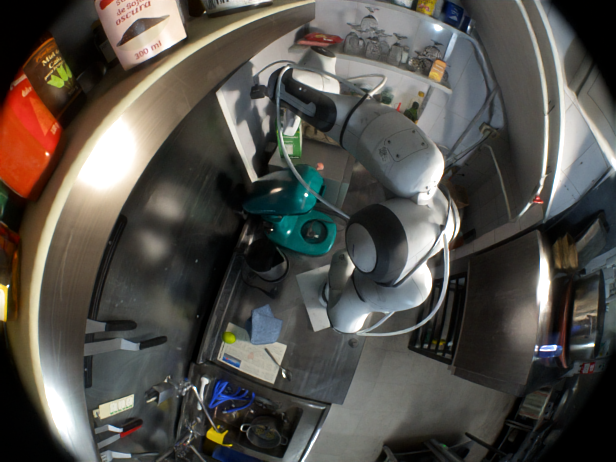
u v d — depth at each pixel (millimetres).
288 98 335
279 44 638
